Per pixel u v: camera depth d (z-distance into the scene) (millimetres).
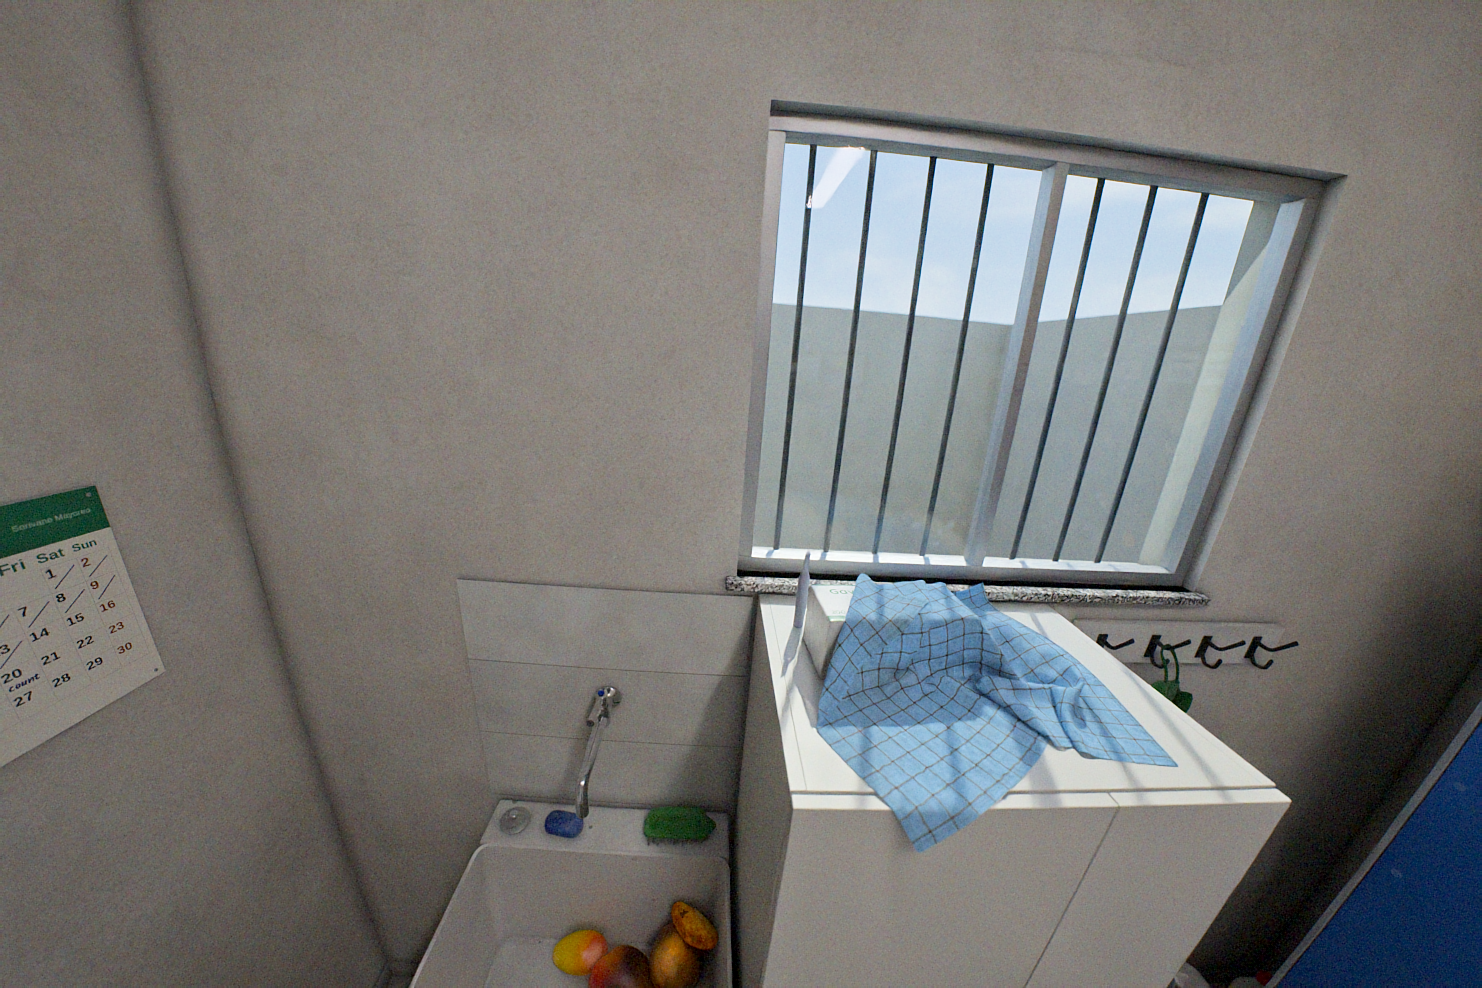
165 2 607
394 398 793
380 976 1266
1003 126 678
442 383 786
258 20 618
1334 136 669
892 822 473
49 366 566
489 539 876
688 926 934
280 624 934
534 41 635
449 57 639
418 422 807
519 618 919
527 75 649
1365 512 873
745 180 697
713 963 964
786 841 487
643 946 1038
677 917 958
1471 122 660
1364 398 800
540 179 693
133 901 675
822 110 683
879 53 643
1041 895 518
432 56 638
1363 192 694
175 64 632
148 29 617
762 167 691
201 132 660
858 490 3723
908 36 636
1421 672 1004
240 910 855
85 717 615
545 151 681
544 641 936
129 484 666
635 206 707
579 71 648
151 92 642
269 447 817
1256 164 694
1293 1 615
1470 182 687
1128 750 544
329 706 1001
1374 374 786
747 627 927
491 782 1058
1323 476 848
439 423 808
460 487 844
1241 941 1326
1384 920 796
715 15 628
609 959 925
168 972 723
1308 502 865
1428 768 1061
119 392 646
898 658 643
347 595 913
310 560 888
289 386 784
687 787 1061
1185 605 935
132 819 676
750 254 730
